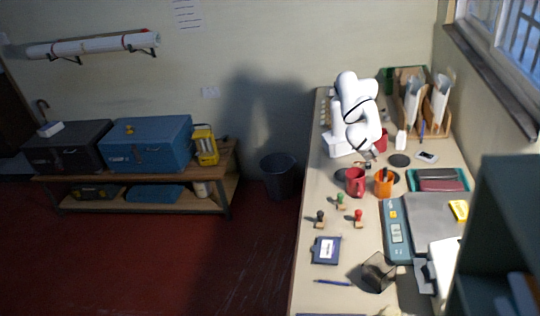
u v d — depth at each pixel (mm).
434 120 1674
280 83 2448
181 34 2351
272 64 2376
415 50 2175
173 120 2552
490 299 483
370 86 1394
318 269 1217
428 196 1321
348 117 1290
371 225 1341
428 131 1757
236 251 2400
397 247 1200
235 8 2197
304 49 2282
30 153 2585
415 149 1678
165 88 2615
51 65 2652
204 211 2630
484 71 1353
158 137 2381
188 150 2547
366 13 2095
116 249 2576
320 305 1107
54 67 2658
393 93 2072
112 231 2738
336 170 1638
